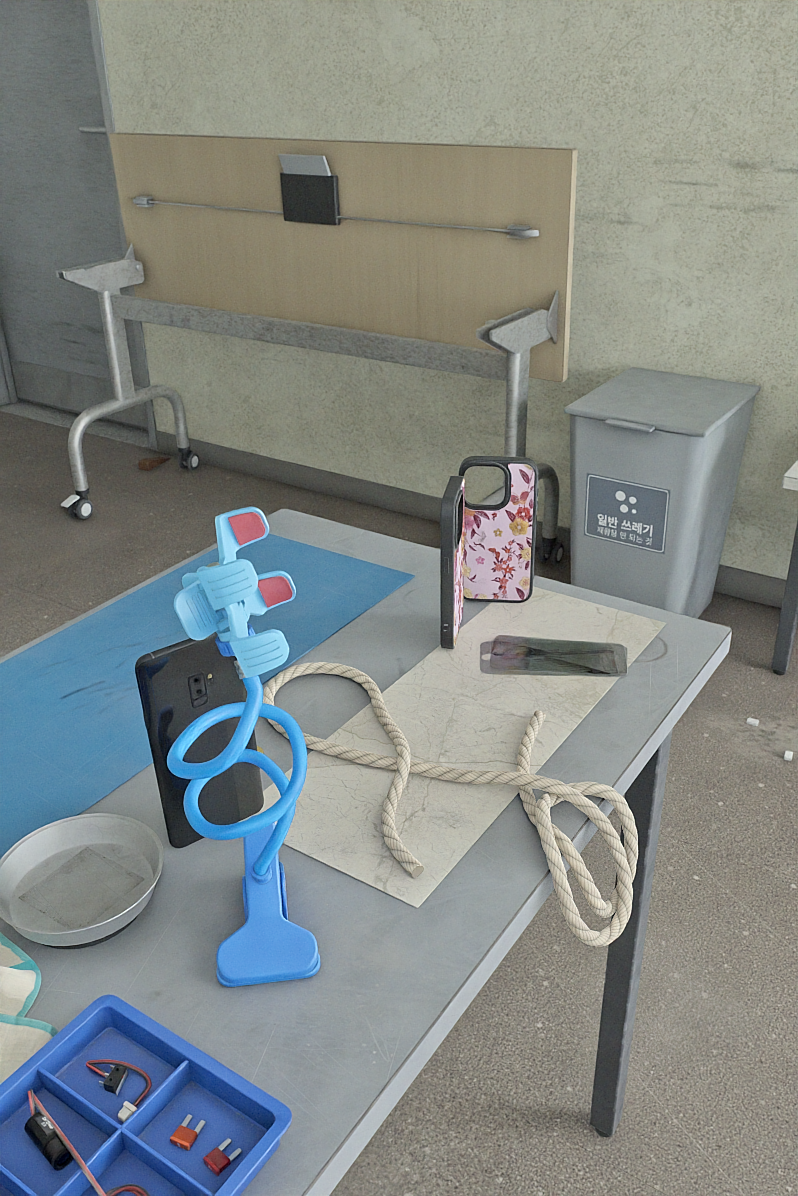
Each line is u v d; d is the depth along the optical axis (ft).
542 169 7.144
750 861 5.599
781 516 7.792
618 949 3.706
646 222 7.469
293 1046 1.868
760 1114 4.282
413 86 8.059
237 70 8.917
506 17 7.439
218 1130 1.715
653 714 2.765
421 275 8.067
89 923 2.095
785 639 7.080
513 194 7.344
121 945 2.087
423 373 9.105
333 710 2.812
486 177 7.403
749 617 7.959
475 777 2.477
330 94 8.501
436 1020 1.914
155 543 9.372
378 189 7.947
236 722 2.277
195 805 1.918
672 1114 4.290
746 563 8.107
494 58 7.610
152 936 2.106
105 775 2.568
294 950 1.998
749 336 7.385
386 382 9.374
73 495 9.794
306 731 2.728
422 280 8.082
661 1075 4.452
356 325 8.637
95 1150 1.688
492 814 2.413
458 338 8.128
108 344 9.659
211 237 9.114
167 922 2.139
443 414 9.162
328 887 2.219
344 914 2.149
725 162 7.005
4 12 10.682
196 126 9.412
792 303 7.130
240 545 1.743
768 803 6.020
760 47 6.610
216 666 2.185
